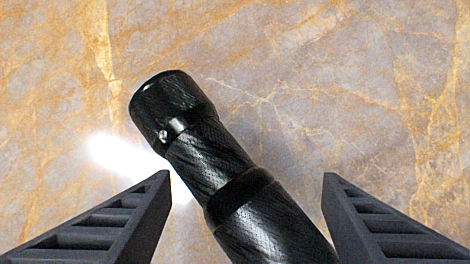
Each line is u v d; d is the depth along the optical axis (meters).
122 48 0.264
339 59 0.261
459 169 0.249
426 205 0.246
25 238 0.246
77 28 0.267
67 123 0.257
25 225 0.247
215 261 0.243
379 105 0.256
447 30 0.263
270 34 0.265
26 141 0.256
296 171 0.250
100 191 0.250
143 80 0.261
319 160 0.251
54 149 0.255
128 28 0.266
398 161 0.250
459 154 0.251
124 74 0.262
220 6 0.268
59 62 0.263
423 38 0.263
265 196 0.108
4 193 0.251
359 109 0.256
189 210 0.247
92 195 0.250
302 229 0.105
